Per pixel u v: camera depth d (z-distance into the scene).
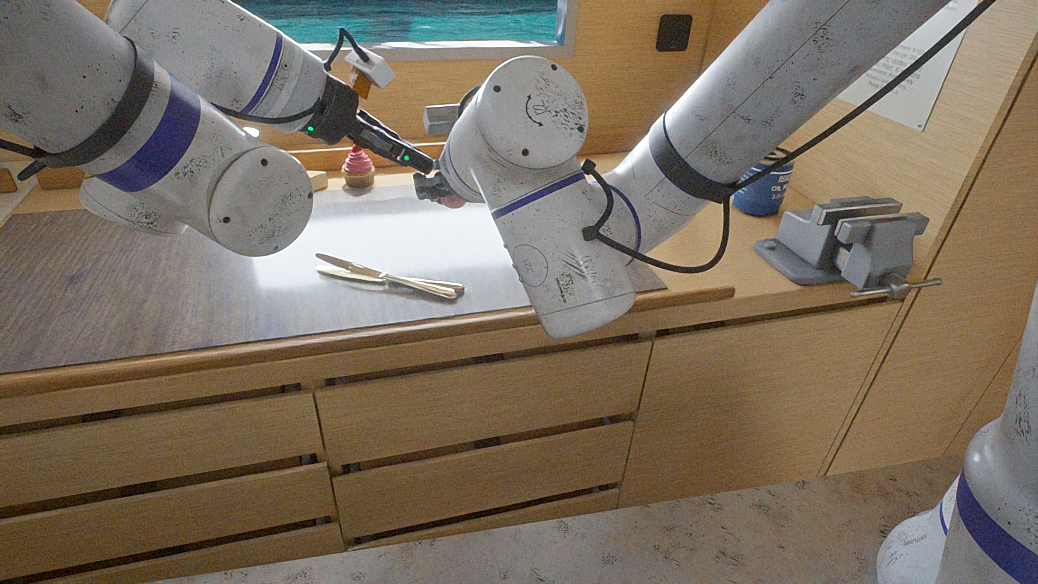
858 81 1.055
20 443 0.702
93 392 0.678
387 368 0.776
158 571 0.887
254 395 0.790
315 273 0.889
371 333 0.749
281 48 0.612
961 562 0.387
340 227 1.014
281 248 0.534
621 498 1.118
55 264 0.881
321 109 0.670
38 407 0.670
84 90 0.377
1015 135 0.872
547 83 0.499
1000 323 1.144
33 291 0.821
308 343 0.728
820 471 1.272
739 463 1.164
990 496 0.353
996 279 1.060
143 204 0.569
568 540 0.668
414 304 0.832
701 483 1.167
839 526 0.697
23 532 0.777
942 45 0.424
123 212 0.565
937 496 0.739
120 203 0.563
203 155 0.455
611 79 1.465
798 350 1.015
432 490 0.956
